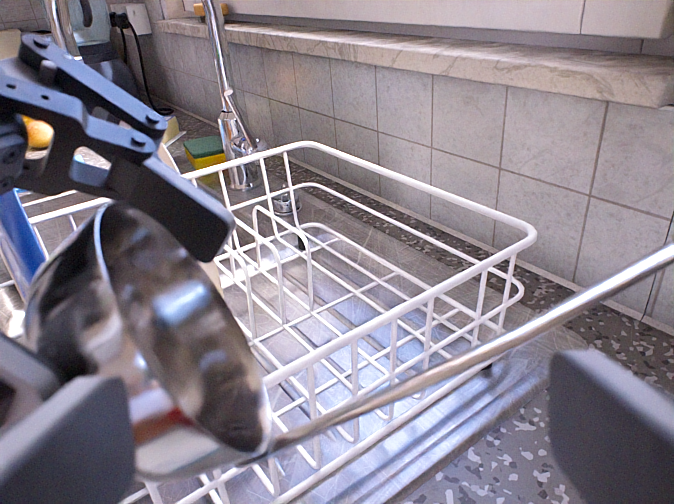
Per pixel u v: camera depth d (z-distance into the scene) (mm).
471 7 526
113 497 86
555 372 91
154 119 191
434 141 590
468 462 341
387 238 612
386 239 610
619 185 429
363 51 601
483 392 391
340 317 493
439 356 439
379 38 626
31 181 171
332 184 783
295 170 848
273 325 493
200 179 837
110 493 85
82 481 76
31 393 103
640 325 449
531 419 368
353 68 663
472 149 547
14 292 831
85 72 190
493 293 499
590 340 436
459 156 566
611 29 424
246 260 594
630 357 415
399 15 612
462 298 498
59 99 162
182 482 349
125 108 188
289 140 876
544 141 472
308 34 713
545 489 320
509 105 489
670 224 408
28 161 176
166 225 182
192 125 1146
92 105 188
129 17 1214
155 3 1163
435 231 627
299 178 815
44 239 833
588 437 80
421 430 364
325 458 357
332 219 672
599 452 76
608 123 418
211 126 1127
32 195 828
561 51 464
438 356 439
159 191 176
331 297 527
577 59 428
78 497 75
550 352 424
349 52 623
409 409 390
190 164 907
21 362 104
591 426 78
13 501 60
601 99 394
